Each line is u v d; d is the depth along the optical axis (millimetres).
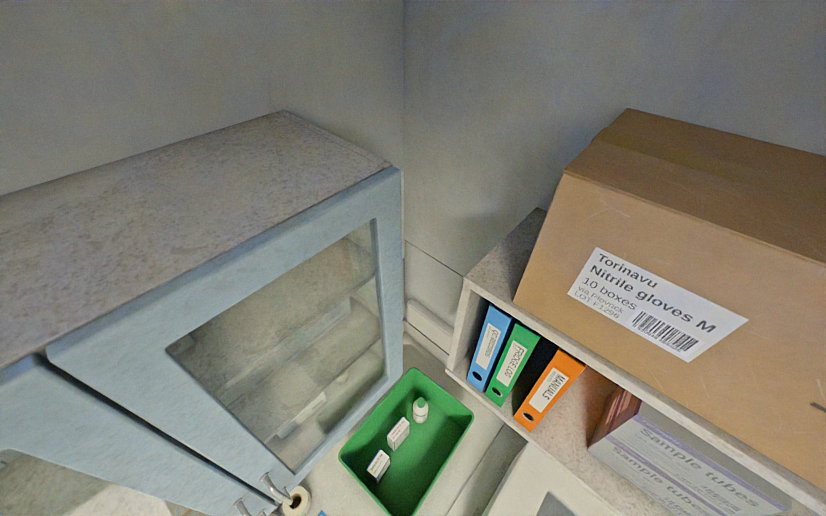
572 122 591
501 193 781
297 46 576
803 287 277
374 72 729
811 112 399
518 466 1007
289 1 533
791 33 379
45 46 369
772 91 411
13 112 374
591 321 447
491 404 763
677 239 322
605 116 550
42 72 376
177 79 472
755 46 402
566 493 956
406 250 1202
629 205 335
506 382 681
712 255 309
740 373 349
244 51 519
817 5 358
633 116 479
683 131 443
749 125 440
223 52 498
